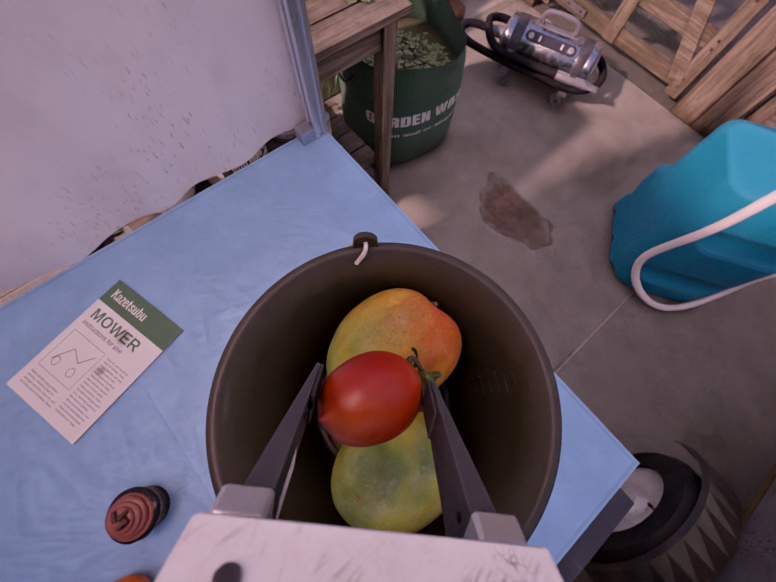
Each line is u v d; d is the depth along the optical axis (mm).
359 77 1187
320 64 762
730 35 1421
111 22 383
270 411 362
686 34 1521
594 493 501
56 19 360
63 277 559
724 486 842
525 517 279
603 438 527
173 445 489
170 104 489
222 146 593
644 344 1351
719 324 1398
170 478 476
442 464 157
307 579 77
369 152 1296
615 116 1736
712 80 1568
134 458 481
